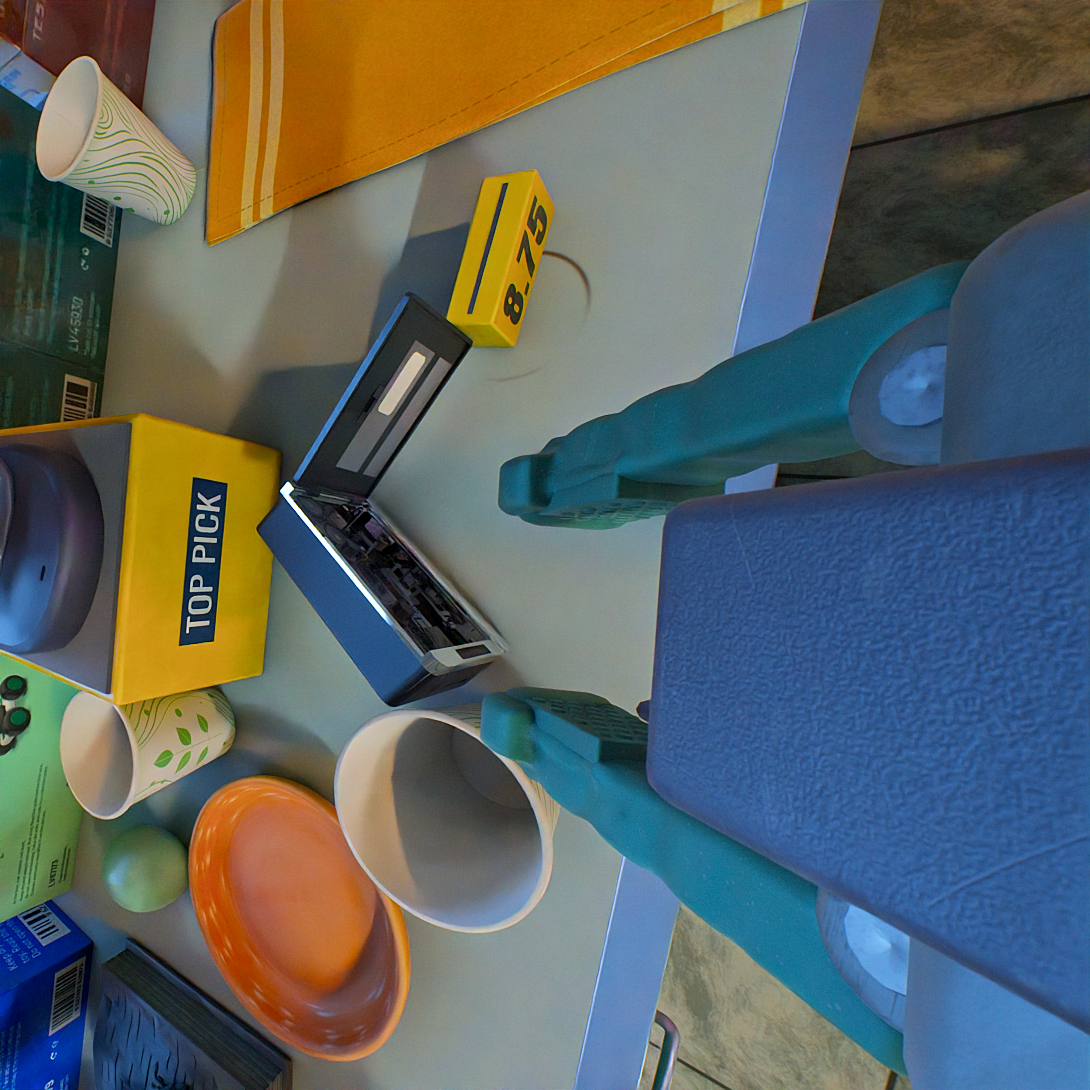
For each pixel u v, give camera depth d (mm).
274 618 399
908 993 54
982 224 523
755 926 83
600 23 270
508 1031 291
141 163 423
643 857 106
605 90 274
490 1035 296
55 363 504
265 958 386
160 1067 413
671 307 255
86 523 302
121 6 485
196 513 336
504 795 290
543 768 139
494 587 301
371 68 356
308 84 388
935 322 65
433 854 249
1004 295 50
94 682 314
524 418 294
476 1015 301
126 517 304
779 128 233
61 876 545
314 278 385
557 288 286
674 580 58
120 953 479
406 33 340
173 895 412
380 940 330
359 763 251
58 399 511
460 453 316
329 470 299
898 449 67
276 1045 387
